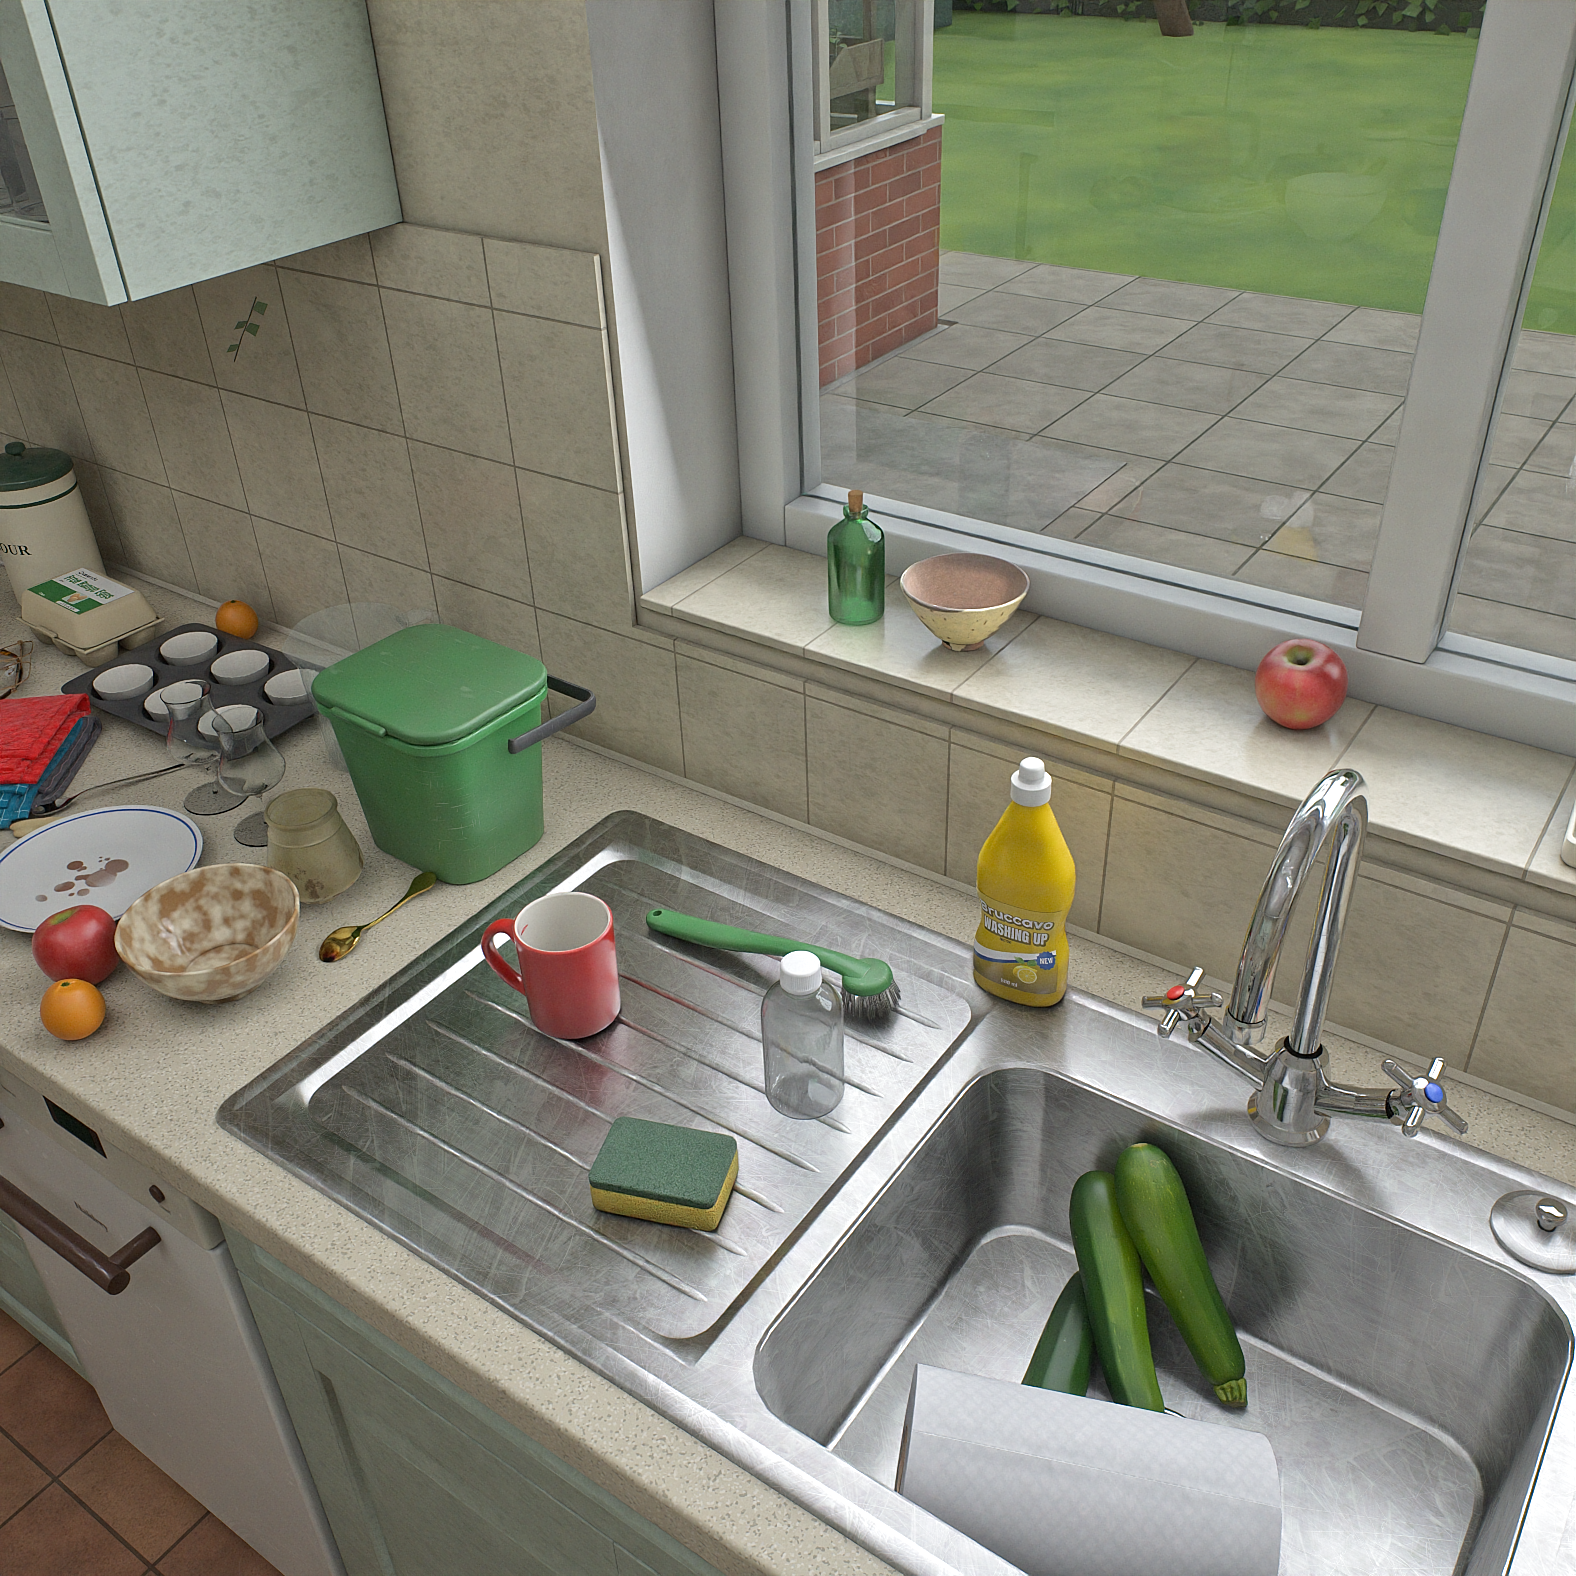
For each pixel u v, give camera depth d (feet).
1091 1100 3.786
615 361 4.315
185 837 4.759
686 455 4.691
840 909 4.399
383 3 4.184
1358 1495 3.447
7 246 4.004
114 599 5.794
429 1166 3.657
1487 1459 3.452
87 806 5.012
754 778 4.782
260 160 4.087
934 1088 3.785
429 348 4.709
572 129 4.007
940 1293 3.940
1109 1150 3.821
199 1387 4.896
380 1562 4.762
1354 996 3.832
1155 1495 3.032
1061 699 4.084
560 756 5.167
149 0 3.710
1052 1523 3.020
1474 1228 3.369
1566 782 3.671
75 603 5.776
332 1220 3.513
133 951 4.132
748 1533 2.850
